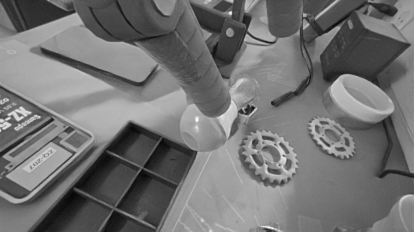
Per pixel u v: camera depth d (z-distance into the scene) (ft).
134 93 0.846
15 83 0.735
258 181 0.718
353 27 1.111
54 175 0.553
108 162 0.624
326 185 0.773
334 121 1.034
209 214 0.610
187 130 0.591
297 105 1.047
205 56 0.187
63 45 0.894
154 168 0.646
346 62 1.144
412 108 1.042
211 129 0.575
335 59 1.174
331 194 0.752
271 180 0.717
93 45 0.941
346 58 1.129
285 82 1.157
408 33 1.344
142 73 0.895
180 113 0.834
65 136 0.640
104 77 0.864
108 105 0.767
